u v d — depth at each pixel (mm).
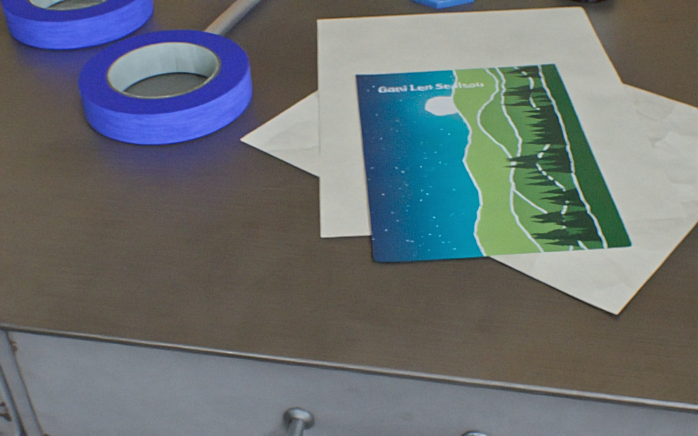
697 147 624
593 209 575
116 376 555
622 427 500
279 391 535
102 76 678
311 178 616
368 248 559
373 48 744
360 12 797
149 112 638
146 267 553
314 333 507
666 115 655
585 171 606
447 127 650
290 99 693
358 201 591
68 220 591
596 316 509
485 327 505
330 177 612
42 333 519
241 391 542
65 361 556
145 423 578
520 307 516
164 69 726
